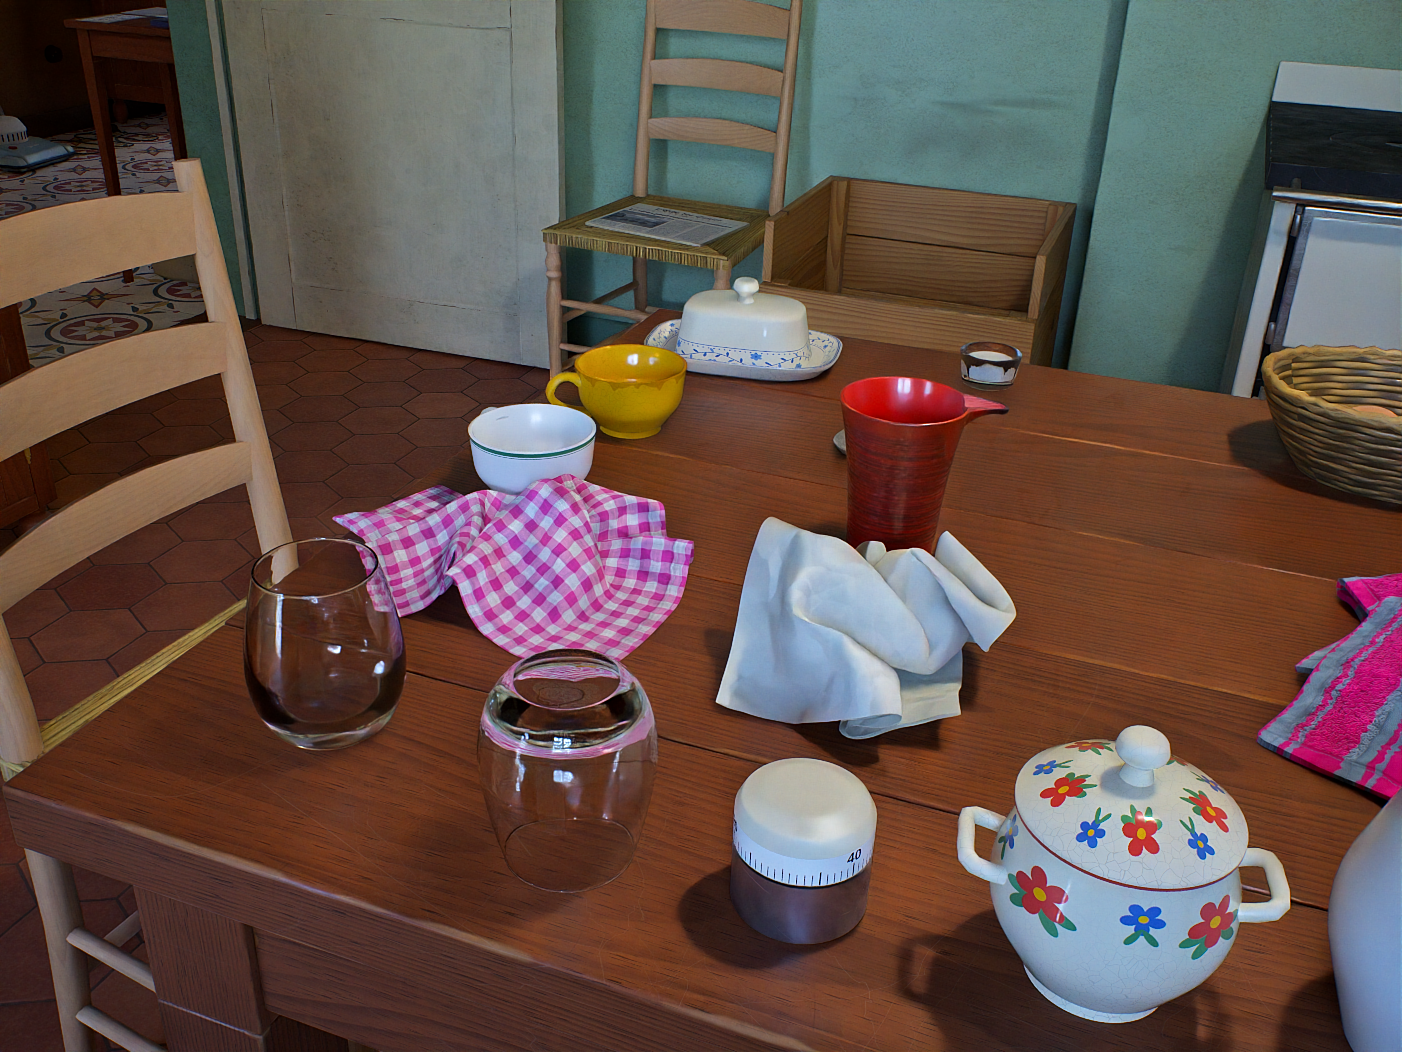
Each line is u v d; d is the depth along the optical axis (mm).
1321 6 2356
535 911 591
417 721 716
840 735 716
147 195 1232
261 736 700
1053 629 821
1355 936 501
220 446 1346
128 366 1242
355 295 3417
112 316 3597
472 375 3285
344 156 3257
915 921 593
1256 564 905
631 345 1098
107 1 5670
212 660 762
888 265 3027
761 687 743
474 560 811
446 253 3277
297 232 3399
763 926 577
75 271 1189
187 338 1290
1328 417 977
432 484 977
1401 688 721
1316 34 2377
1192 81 2481
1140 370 2739
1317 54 2389
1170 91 2501
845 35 2889
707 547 903
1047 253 2471
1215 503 989
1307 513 978
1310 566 905
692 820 650
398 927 590
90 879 1676
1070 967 515
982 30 2783
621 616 816
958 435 826
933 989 558
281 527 1413
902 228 2979
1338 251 1956
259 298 3522
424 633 795
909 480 827
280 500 1407
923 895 608
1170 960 504
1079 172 2831
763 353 1186
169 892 643
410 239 3294
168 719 710
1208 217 2569
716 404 1134
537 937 578
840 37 2894
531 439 985
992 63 2803
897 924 591
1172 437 1100
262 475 1385
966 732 722
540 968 566
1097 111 2767
